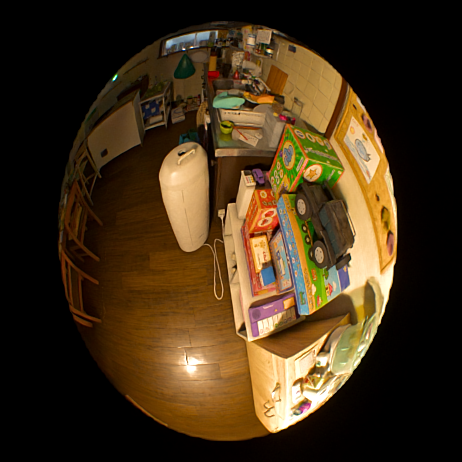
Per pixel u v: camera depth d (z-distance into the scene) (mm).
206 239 1466
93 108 1079
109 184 1586
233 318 1234
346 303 543
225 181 1009
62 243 501
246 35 541
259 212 712
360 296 434
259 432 588
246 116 827
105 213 1428
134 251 1332
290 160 541
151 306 1176
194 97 2371
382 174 235
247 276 921
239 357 1103
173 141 1929
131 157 1782
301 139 484
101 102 1229
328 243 406
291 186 564
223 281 1344
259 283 783
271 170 726
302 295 463
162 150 1850
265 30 254
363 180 397
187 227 1036
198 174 764
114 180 1615
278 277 742
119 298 1131
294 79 683
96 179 1604
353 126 354
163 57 1336
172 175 688
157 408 681
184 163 694
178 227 1017
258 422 732
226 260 1415
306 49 309
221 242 1471
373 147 251
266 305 824
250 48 682
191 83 2120
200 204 948
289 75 714
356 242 501
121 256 1289
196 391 916
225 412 824
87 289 1034
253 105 831
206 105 1217
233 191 1109
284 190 623
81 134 1318
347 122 389
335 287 450
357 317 421
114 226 1389
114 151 1609
